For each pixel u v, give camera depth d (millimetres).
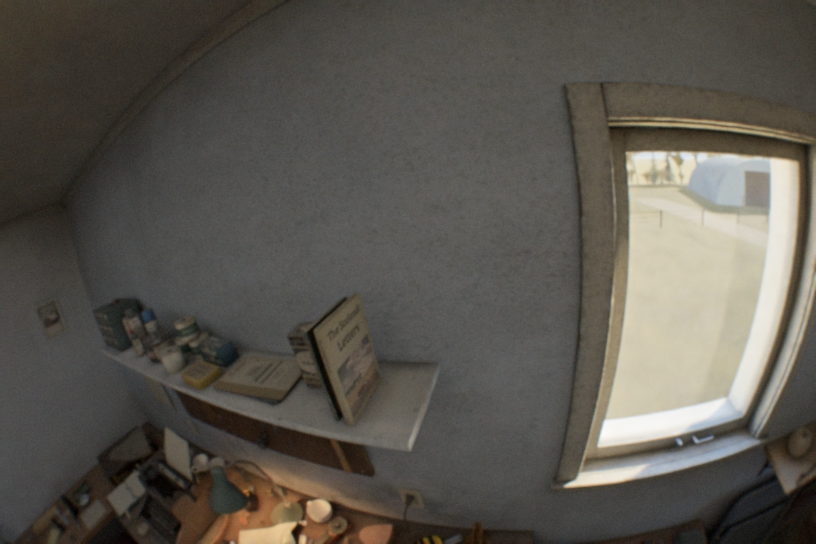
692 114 320
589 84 366
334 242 590
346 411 451
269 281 673
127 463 1052
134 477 939
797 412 353
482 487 721
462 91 439
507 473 677
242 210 633
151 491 700
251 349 774
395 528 860
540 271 499
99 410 1215
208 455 1223
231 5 416
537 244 486
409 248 551
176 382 623
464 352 590
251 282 693
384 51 446
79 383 1116
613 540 686
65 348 1064
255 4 439
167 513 697
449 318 574
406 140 490
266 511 928
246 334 764
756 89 252
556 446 609
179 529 709
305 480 982
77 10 159
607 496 627
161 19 344
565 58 374
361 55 457
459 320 570
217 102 563
